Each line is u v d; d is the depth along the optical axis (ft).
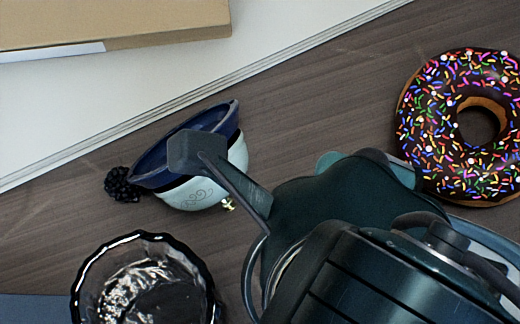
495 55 2.402
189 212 2.478
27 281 2.449
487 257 2.290
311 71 2.548
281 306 1.467
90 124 2.500
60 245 2.466
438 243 1.341
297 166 2.498
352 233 1.331
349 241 1.324
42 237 2.471
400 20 2.572
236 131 2.432
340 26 2.550
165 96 2.512
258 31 2.544
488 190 2.347
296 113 2.526
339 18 2.548
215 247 2.460
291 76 2.546
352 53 2.556
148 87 2.518
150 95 2.513
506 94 2.375
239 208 2.479
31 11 2.471
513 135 2.353
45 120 2.504
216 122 2.426
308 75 2.546
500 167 2.333
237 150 2.330
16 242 2.469
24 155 2.486
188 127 2.506
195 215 2.477
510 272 2.283
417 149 2.366
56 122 2.502
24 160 2.484
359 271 1.287
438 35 2.563
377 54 2.554
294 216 1.727
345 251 1.320
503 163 2.336
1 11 2.472
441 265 1.281
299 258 1.519
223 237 2.465
